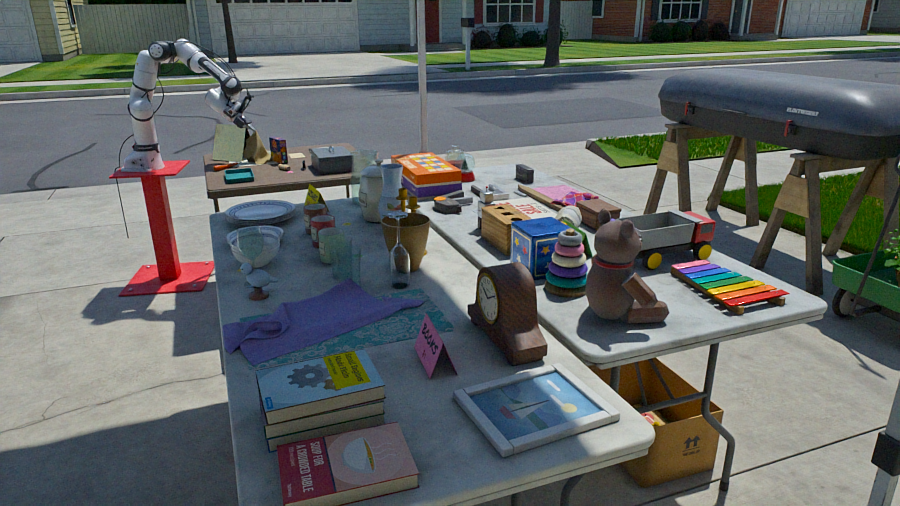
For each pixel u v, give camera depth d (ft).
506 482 3.574
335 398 3.836
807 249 11.380
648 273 6.293
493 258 6.712
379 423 4.014
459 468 3.654
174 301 11.519
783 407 8.296
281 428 3.772
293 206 8.124
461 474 3.607
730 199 16.420
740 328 5.263
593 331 5.180
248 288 6.052
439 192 8.850
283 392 3.872
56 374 9.235
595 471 7.190
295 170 10.836
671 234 6.325
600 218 5.229
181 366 9.408
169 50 10.885
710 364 6.152
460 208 8.146
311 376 4.038
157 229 11.973
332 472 3.489
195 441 7.764
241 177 10.366
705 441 6.998
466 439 3.900
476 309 5.150
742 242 14.080
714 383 8.839
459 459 3.727
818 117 10.922
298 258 6.770
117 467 7.336
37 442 7.778
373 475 3.463
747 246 13.844
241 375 4.610
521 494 4.449
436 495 3.454
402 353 4.881
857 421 8.001
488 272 4.810
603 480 7.052
